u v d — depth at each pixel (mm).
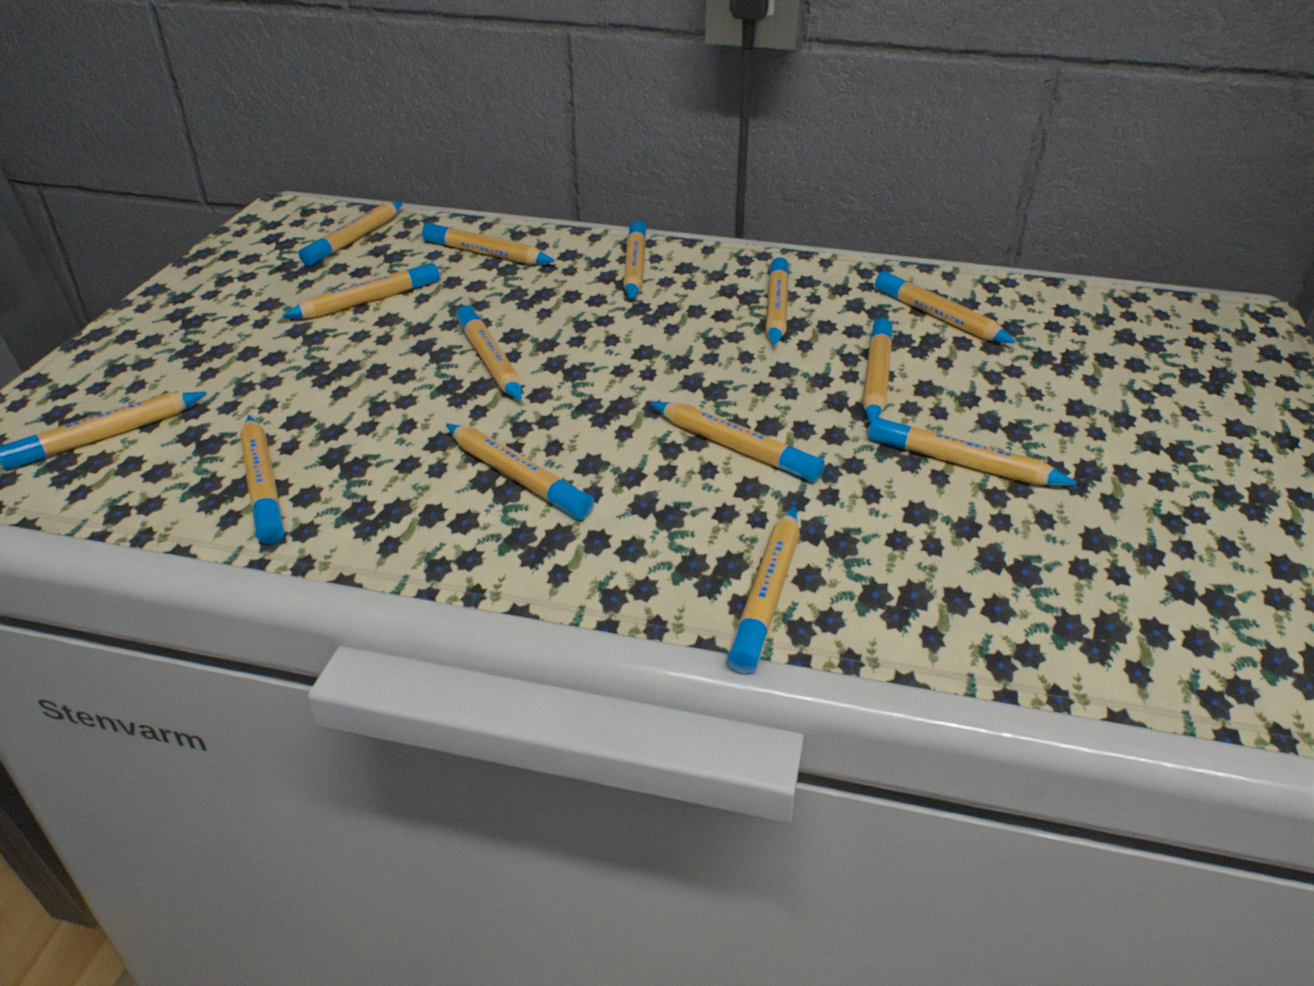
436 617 533
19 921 1284
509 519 593
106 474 624
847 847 552
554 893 649
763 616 514
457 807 617
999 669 507
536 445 650
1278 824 463
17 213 1119
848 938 603
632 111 940
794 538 564
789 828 554
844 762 506
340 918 737
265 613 545
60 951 1255
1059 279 828
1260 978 537
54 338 1112
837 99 892
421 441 652
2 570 575
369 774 617
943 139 892
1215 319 779
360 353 735
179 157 1079
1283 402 692
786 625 529
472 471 628
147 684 615
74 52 1035
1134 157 865
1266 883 493
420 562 565
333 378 709
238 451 643
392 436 656
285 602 544
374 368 719
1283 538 584
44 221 1171
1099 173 879
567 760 500
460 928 705
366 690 520
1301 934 509
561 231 894
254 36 981
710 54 894
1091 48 824
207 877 747
